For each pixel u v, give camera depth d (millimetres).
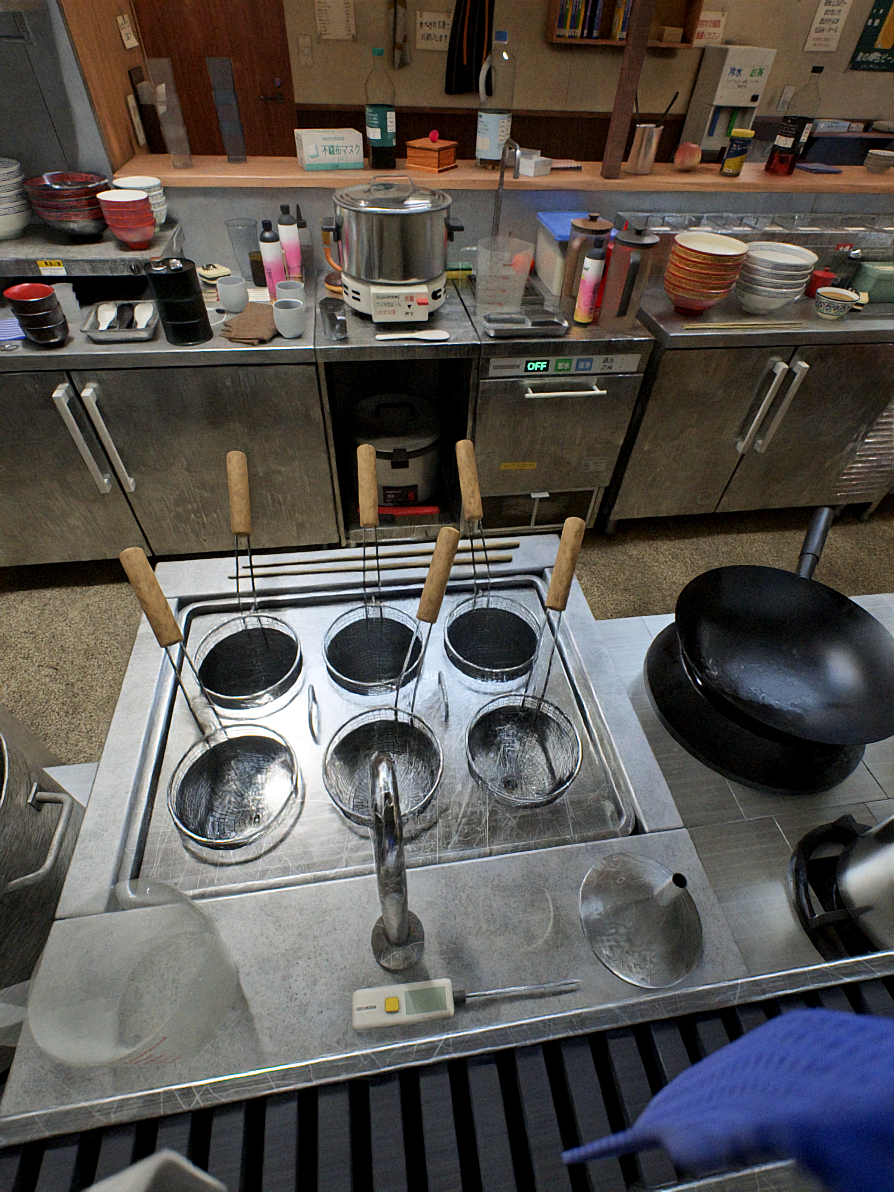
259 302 1616
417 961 523
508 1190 263
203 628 817
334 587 858
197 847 609
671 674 868
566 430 1716
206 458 1612
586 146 3609
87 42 1492
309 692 711
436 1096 285
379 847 398
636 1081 292
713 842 746
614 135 1687
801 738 708
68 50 1397
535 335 1515
